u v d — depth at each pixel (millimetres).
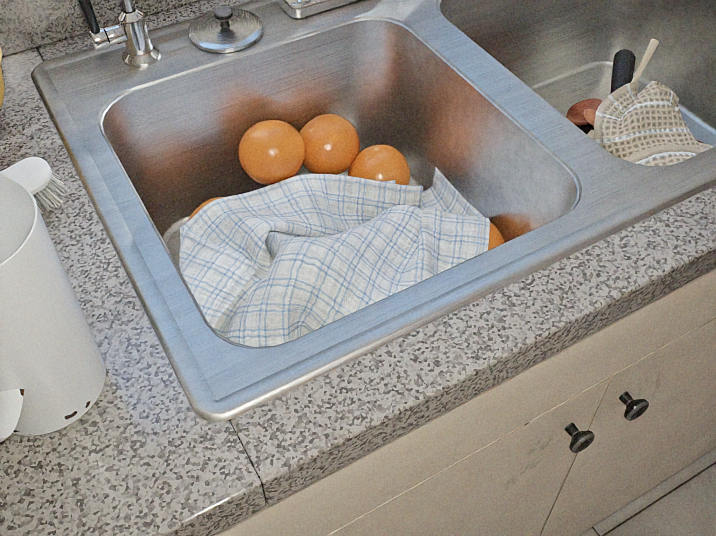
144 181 853
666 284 635
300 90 895
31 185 638
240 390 544
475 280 610
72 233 653
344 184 886
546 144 722
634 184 684
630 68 1007
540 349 590
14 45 828
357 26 878
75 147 722
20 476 505
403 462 662
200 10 891
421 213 833
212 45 826
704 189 681
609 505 1247
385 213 831
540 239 640
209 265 778
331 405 539
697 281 735
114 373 558
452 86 823
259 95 870
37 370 474
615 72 1006
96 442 521
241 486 499
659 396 948
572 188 695
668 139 919
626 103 964
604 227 647
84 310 597
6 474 506
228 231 817
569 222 653
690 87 1043
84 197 682
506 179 794
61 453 516
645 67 1100
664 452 1188
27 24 820
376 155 893
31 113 764
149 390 548
